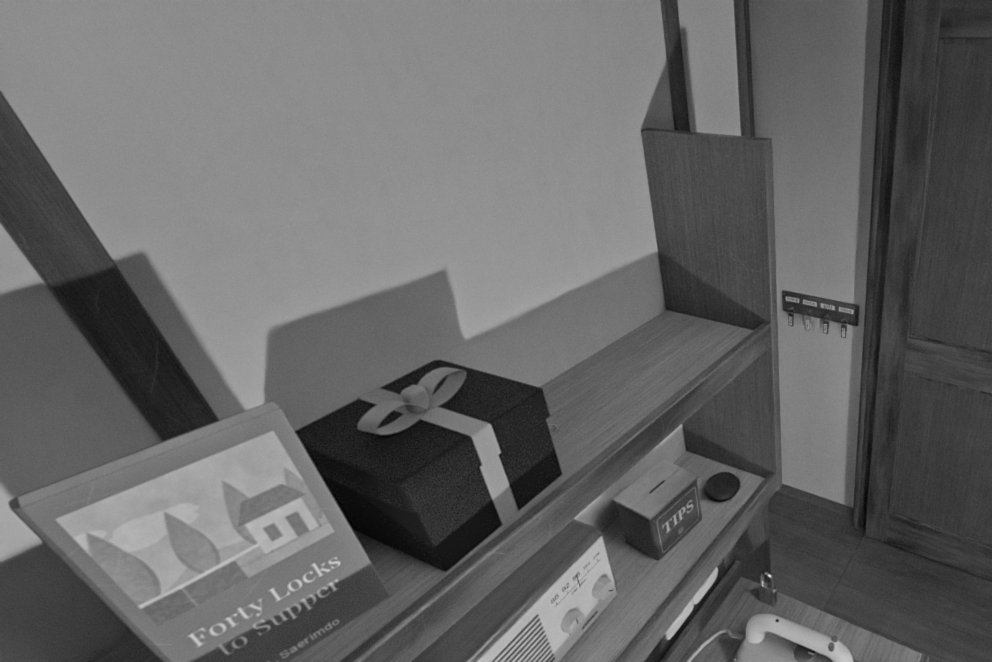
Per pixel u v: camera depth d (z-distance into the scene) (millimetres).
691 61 817
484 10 543
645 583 794
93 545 305
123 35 353
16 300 340
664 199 793
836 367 2304
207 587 350
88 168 353
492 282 617
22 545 365
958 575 2317
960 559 2302
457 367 548
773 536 2497
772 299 797
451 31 522
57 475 371
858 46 1703
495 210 601
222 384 435
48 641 385
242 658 377
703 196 762
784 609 1264
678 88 798
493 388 517
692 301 860
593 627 736
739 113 950
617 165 737
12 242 334
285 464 364
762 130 1965
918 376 1987
